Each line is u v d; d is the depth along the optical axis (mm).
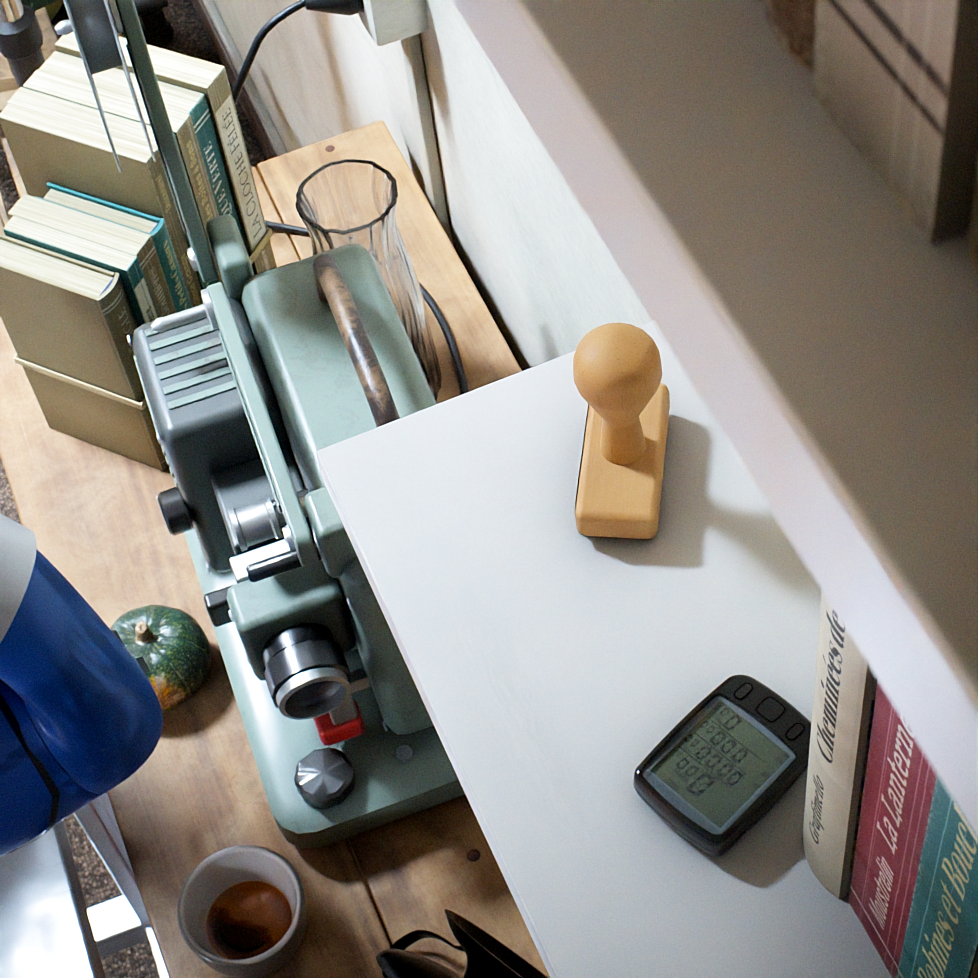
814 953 567
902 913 526
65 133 1258
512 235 1356
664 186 189
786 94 196
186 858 1177
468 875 1162
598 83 199
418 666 640
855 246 182
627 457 667
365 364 1061
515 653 641
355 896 1156
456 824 1185
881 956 564
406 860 1170
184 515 1232
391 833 1182
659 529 671
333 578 1097
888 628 164
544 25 205
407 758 1162
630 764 612
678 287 187
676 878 586
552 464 692
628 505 658
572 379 717
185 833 1188
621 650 640
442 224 1558
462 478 690
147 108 1137
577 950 572
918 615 157
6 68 2297
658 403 686
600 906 581
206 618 1292
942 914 482
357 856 1174
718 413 190
